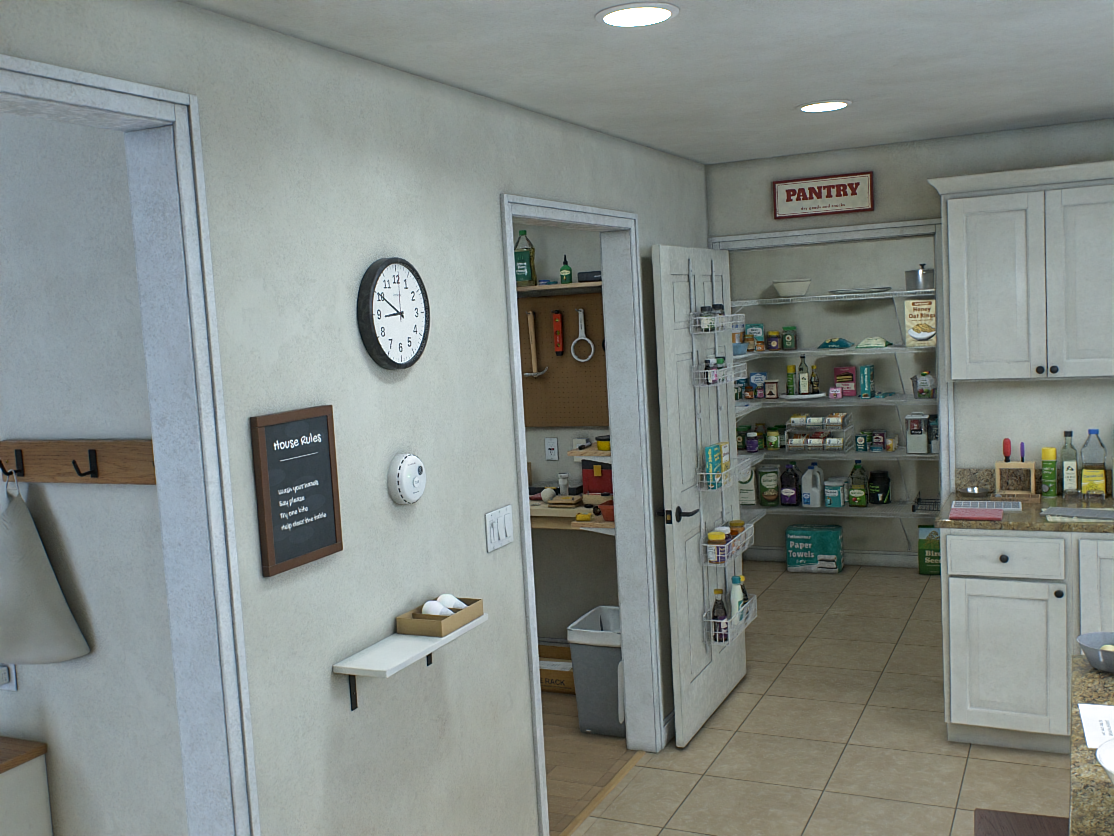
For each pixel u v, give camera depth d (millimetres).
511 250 3378
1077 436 4638
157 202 2160
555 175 3691
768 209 5080
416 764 2879
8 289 2617
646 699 4481
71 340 2549
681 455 4522
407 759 2841
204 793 2280
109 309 2488
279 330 2406
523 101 3364
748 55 2913
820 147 4807
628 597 4465
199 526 2207
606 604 5651
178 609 2255
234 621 2248
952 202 4436
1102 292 4247
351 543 2634
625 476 4412
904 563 7264
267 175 2377
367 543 2693
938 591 6644
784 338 7212
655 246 4319
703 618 4714
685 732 4516
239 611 2258
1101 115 4362
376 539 2727
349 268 2640
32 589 2551
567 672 5222
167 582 2260
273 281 2390
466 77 2979
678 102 3532
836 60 3040
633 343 4336
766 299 7118
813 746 4467
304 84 2495
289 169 2443
